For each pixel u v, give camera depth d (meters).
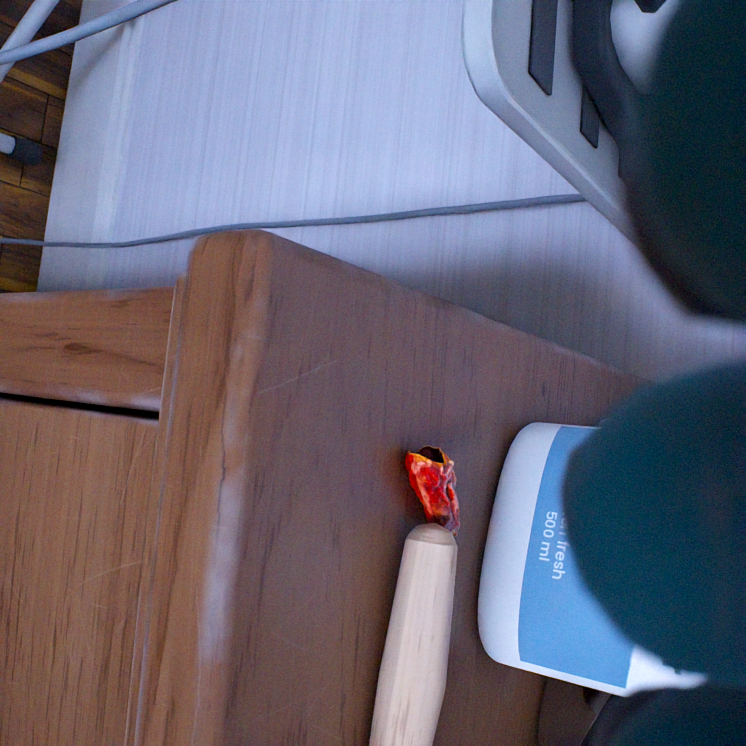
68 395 0.213
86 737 0.191
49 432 0.217
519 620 0.237
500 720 0.272
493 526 0.252
